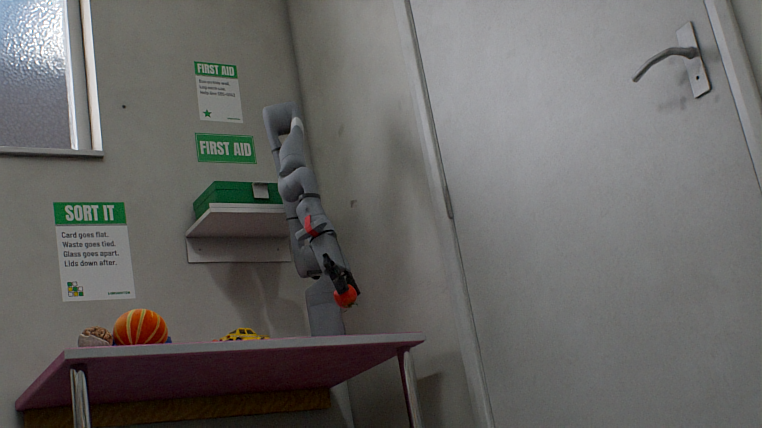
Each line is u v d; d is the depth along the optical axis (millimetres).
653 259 2181
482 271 2697
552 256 2460
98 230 3095
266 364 2744
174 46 3445
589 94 2358
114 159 3201
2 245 2946
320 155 3482
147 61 3377
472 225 2738
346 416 3260
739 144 1991
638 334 2214
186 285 3165
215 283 3213
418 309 2951
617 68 2282
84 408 2353
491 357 2658
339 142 3369
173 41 3450
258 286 3278
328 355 2765
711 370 2041
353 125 3291
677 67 2131
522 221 2559
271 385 3043
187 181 3292
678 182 2124
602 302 2311
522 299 2554
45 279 2970
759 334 1944
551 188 2467
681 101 2120
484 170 2697
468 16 2768
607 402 2292
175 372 2653
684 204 2109
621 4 2273
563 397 2418
